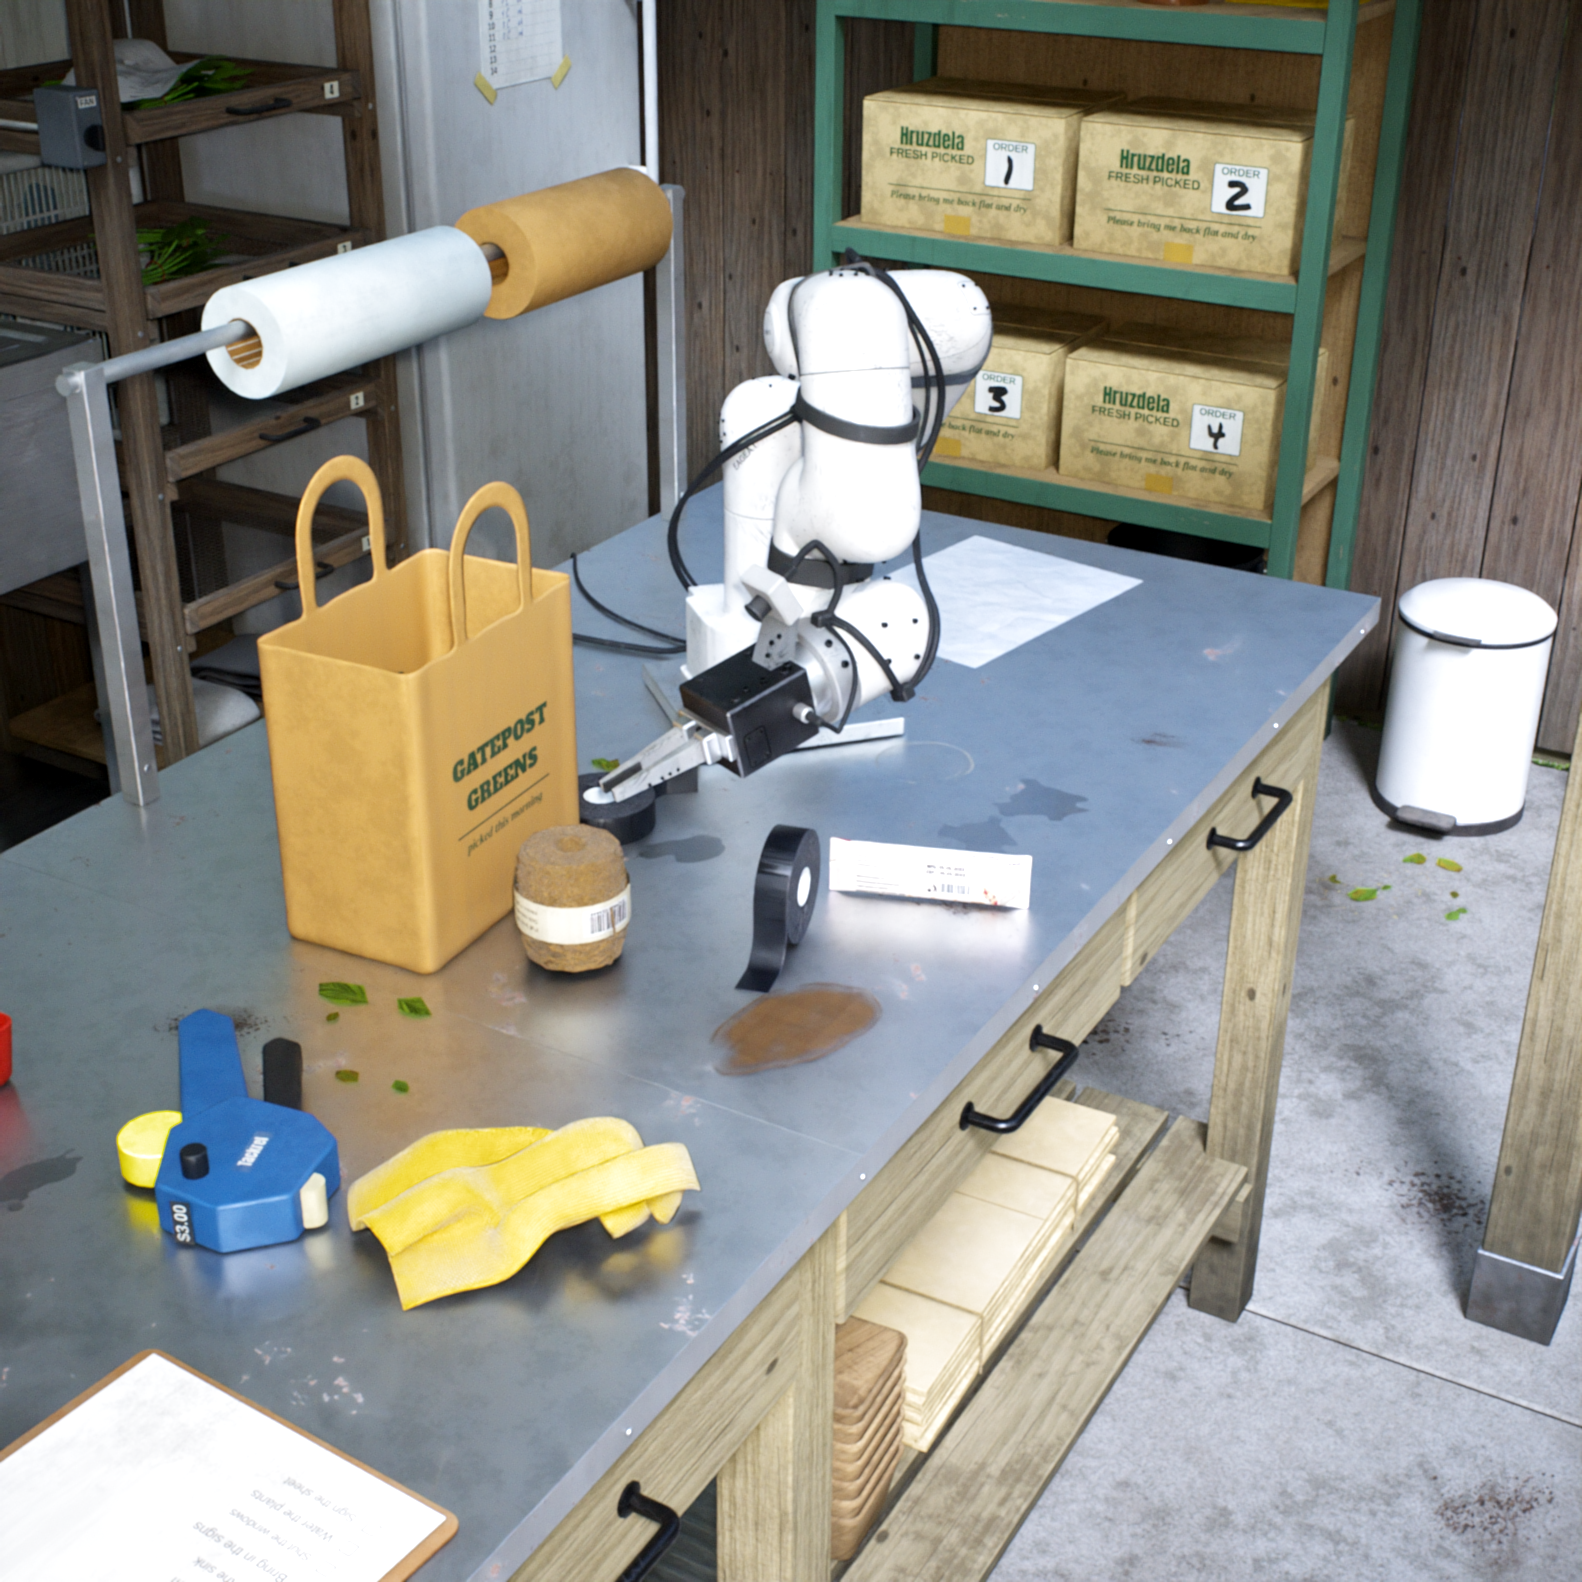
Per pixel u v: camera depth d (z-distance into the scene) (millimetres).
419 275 1880
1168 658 2066
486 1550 1063
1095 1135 2381
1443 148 3587
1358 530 3909
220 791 1800
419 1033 1475
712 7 4161
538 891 1514
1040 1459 2039
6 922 1605
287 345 1749
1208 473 3565
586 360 3969
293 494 3907
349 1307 1223
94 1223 1288
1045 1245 2277
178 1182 1269
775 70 4145
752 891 1655
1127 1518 2270
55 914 1616
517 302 2028
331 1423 1140
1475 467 3760
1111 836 1739
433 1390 1163
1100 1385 2129
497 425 3780
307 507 1511
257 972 1544
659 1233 1284
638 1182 1255
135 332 3073
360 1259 1260
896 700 1594
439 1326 1209
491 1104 1401
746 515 1842
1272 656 2072
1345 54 3163
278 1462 1108
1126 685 2008
